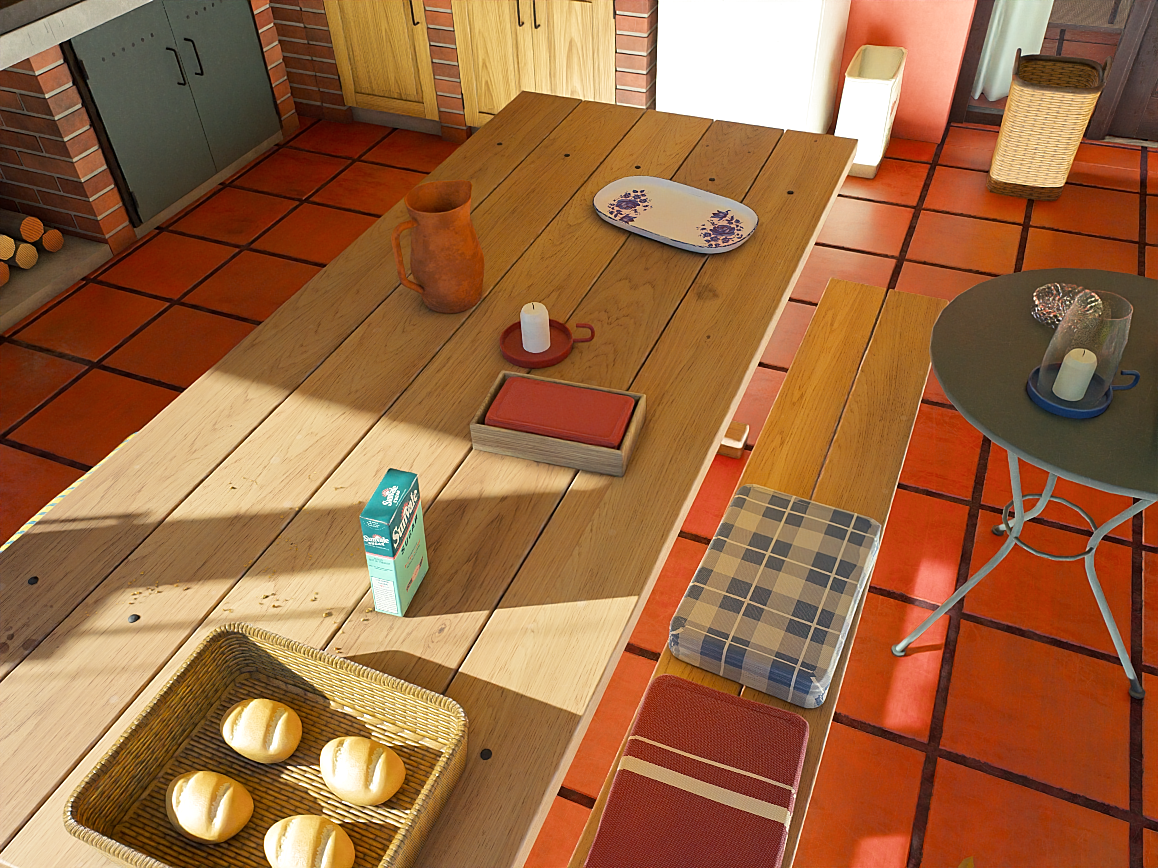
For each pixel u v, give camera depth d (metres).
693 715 1.384
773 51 3.214
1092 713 1.952
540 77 3.615
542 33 3.499
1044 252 3.209
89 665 1.199
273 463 1.459
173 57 3.378
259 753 1.056
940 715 1.961
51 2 2.906
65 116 3.074
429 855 1.009
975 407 1.574
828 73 3.521
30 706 1.159
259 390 1.590
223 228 3.503
